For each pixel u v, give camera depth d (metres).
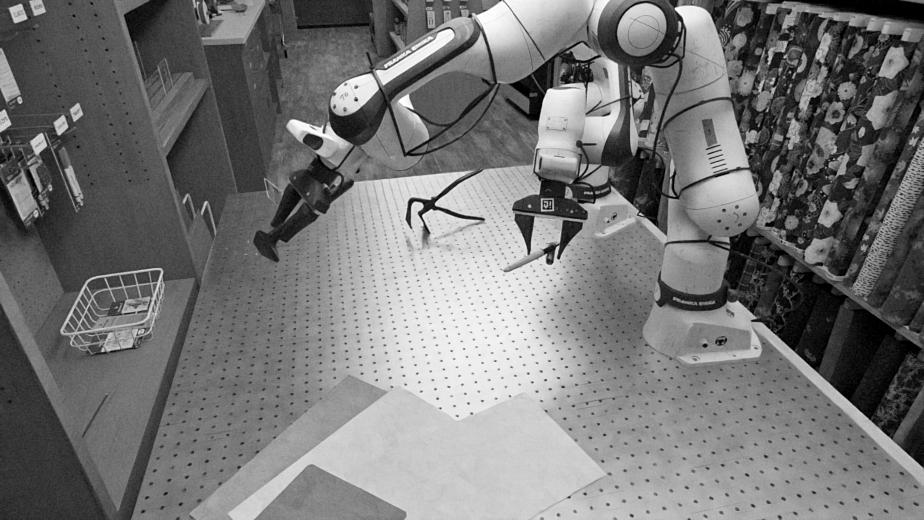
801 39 1.587
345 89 0.865
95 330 1.412
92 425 1.264
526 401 1.059
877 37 1.385
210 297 1.359
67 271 1.678
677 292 1.108
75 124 1.497
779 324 1.807
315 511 0.868
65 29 1.394
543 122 1.135
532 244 1.559
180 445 0.984
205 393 1.089
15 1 1.348
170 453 0.970
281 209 1.048
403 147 0.925
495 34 0.857
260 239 0.950
